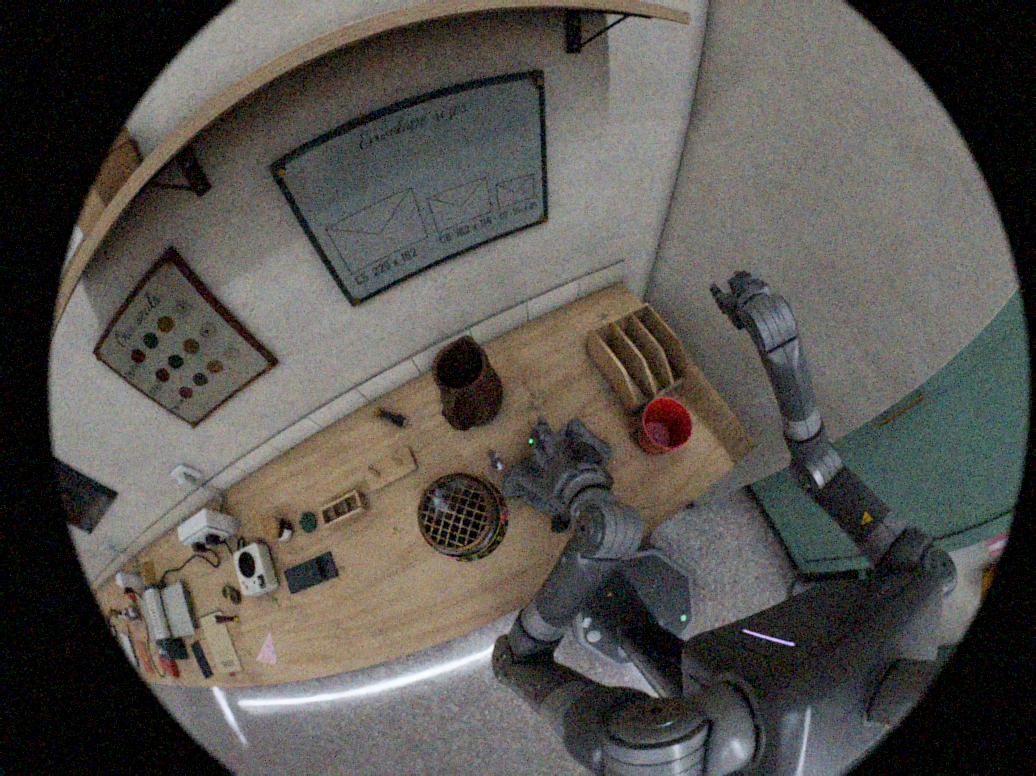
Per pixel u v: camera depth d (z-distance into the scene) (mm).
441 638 531
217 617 419
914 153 155
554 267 750
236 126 192
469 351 656
